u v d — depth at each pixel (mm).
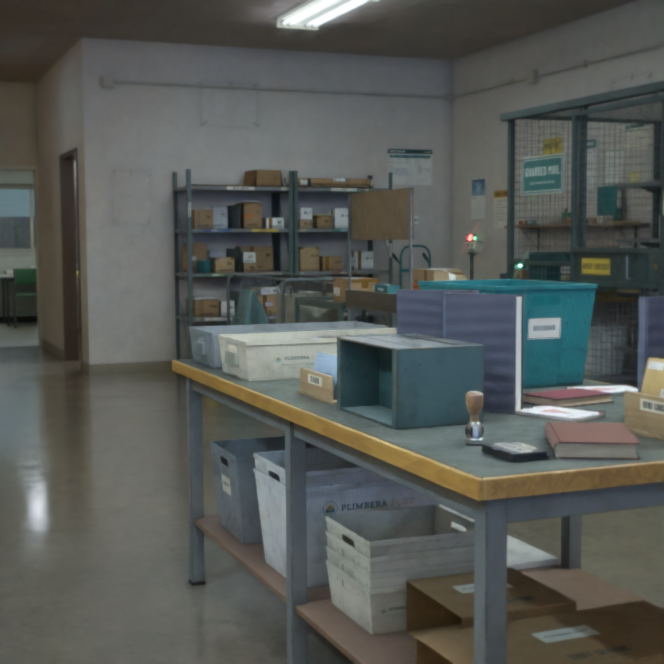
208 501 5318
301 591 3048
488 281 3618
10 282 17133
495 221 10810
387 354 2781
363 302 6474
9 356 12132
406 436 2418
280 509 3262
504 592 2068
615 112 7829
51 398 8853
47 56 11145
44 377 10230
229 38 10216
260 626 3589
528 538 4626
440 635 2424
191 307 10166
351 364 2805
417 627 2838
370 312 10835
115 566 4262
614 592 3142
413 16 9259
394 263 11450
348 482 3208
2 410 8236
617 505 2161
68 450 6640
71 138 10837
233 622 3629
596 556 4358
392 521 3113
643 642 2375
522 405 2732
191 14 9124
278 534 3307
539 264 7712
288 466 3025
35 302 17294
